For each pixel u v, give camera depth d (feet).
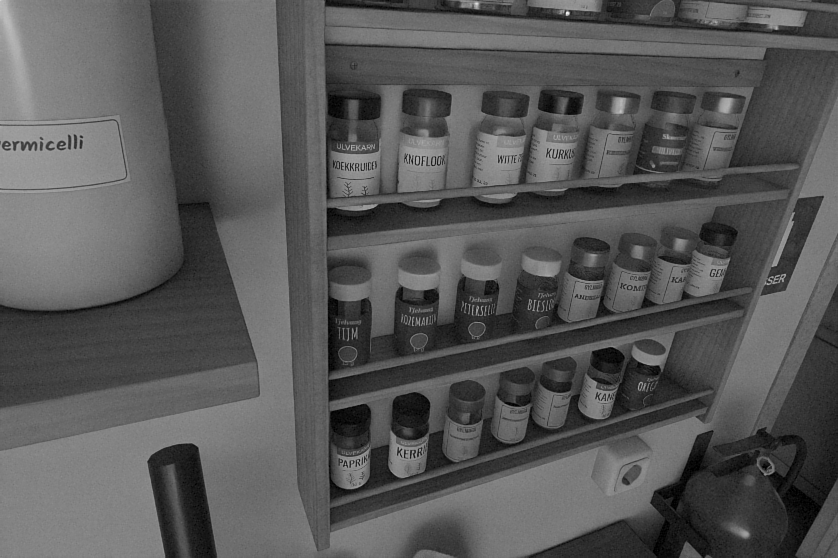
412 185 1.570
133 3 0.897
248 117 1.474
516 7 1.647
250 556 2.190
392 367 1.809
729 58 2.069
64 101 0.846
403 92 1.512
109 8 0.854
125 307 1.013
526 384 2.114
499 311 2.163
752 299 2.314
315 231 1.366
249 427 1.915
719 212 2.400
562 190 1.778
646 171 1.933
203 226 1.367
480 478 2.104
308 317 1.506
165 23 1.307
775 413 3.522
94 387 0.813
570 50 1.786
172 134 1.416
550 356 1.959
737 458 2.949
